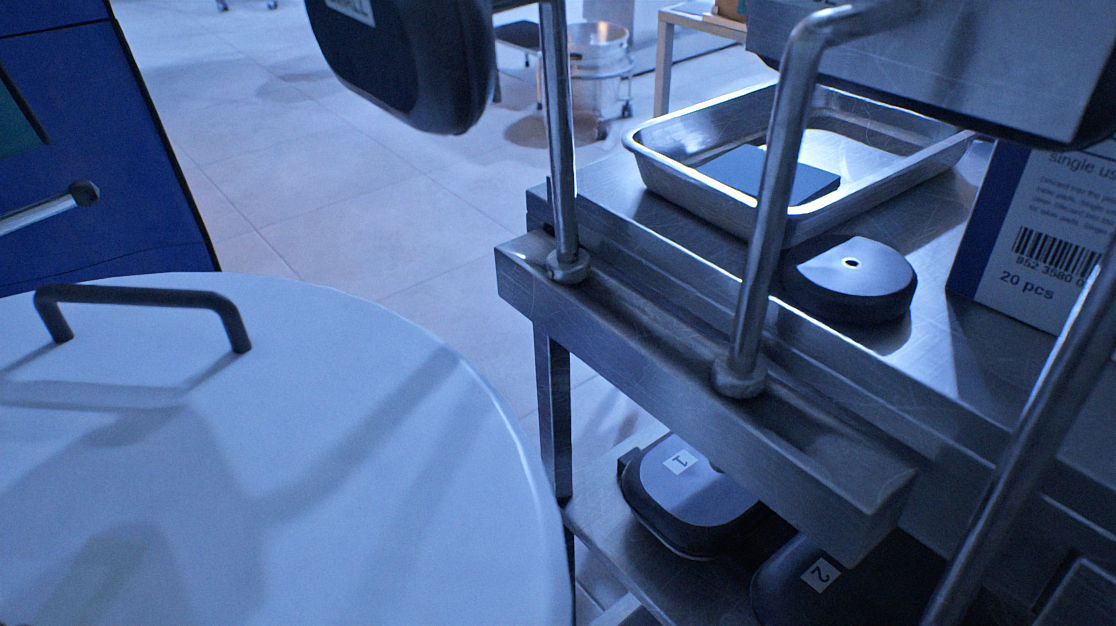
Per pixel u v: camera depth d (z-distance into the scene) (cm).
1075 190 35.9
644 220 51.0
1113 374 37.0
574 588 86.7
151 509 28.5
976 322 40.7
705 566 69.2
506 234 218.3
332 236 219.9
